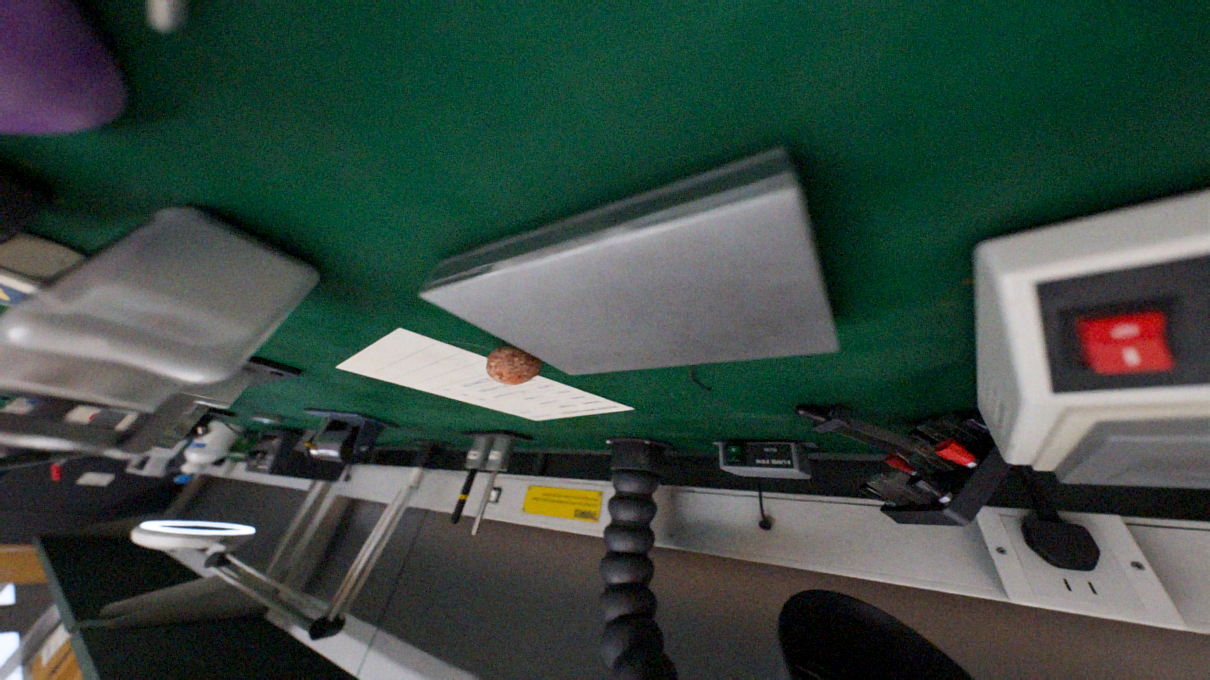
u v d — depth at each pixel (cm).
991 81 7.7
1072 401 11.7
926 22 6.9
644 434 45.3
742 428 37.3
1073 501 37.6
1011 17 6.7
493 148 10.4
